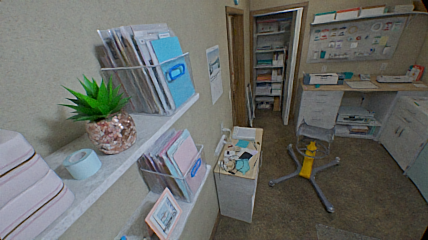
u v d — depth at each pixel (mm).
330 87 2493
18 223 200
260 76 3706
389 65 2544
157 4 700
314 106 2677
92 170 309
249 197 1567
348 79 2680
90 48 461
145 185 711
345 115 2607
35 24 354
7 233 190
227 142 1882
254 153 1652
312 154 1887
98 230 522
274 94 3711
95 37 472
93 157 312
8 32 317
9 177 192
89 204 271
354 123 2609
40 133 374
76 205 255
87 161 299
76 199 265
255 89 3988
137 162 659
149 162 632
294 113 3445
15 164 196
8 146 190
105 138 328
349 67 2727
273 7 2659
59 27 393
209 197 1527
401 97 2167
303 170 2127
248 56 3039
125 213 618
